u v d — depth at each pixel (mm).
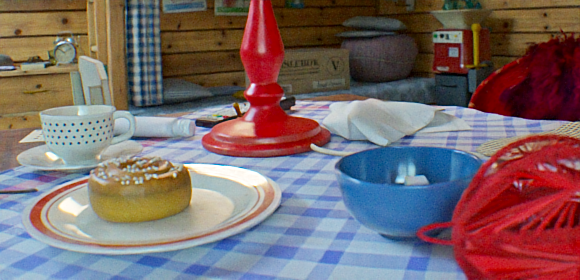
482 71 2655
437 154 386
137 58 2184
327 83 2936
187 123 658
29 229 296
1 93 2121
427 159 389
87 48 2717
